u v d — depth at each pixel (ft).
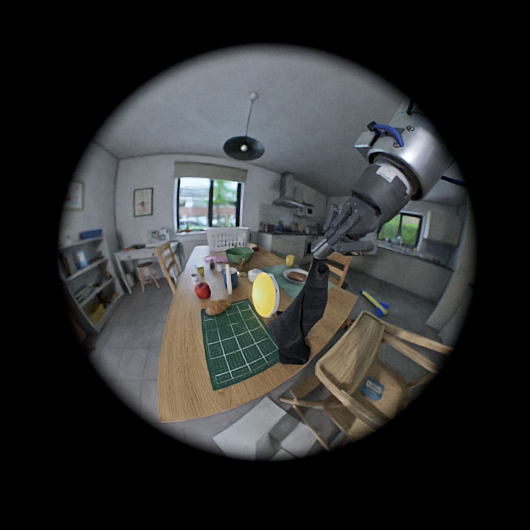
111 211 1.949
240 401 0.289
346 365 0.498
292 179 7.441
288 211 9.067
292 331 0.662
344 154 3.483
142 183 2.892
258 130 2.932
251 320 1.092
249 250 3.123
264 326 1.022
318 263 0.592
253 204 7.229
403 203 0.184
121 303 1.962
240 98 1.259
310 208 8.693
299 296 0.666
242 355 0.667
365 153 0.261
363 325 0.890
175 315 0.908
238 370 0.526
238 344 0.772
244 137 1.600
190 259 2.726
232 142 1.732
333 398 0.393
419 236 3.844
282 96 1.209
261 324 1.047
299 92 0.979
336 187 8.184
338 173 5.627
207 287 1.342
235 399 0.298
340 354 0.625
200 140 3.027
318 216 11.721
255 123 2.503
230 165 5.460
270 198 7.793
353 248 0.352
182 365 0.427
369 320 0.935
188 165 4.086
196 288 1.247
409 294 3.562
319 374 0.471
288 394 1.117
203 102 1.094
